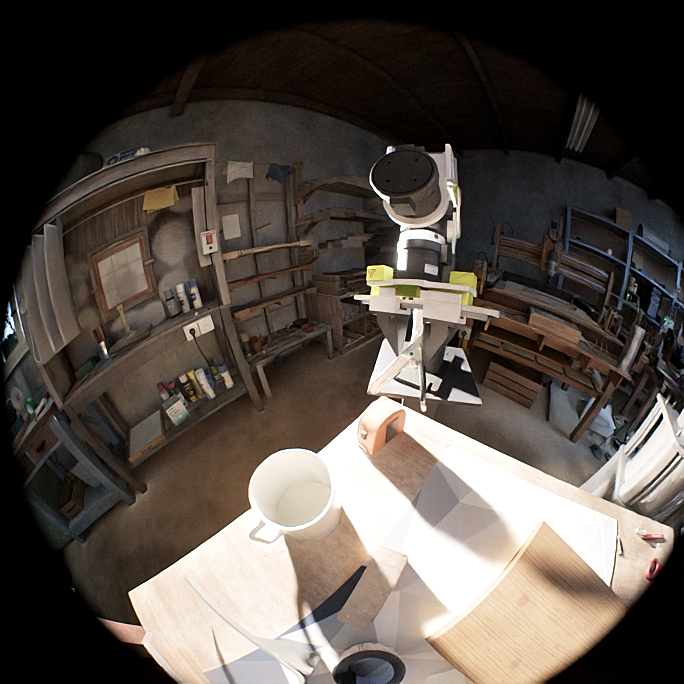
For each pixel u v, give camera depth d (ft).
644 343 1.083
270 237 4.819
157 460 3.106
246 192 3.524
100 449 1.428
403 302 0.808
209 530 2.206
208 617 0.210
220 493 2.863
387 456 0.914
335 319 6.175
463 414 4.490
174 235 2.443
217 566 0.420
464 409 4.622
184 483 2.842
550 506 0.536
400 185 0.392
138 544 1.301
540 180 3.979
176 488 2.692
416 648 0.208
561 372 3.030
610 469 1.361
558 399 4.521
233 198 3.327
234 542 0.530
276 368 6.353
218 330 4.576
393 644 0.235
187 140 1.292
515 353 3.709
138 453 2.395
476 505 0.655
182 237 2.619
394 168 0.378
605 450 2.566
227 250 4.041
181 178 1.770
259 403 4.620
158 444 2.834
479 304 3.823
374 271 0.805
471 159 5.841
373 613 0.340
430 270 0.660
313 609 0.358
